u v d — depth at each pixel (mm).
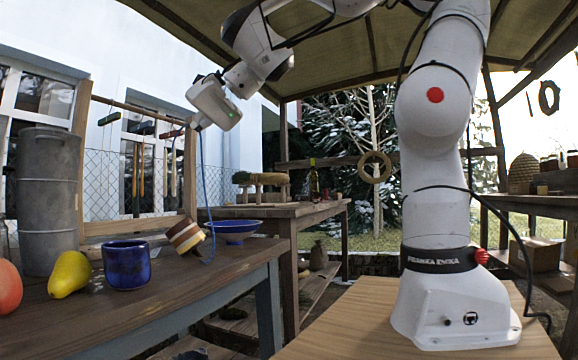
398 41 1714
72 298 248
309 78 2251
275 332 748
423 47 328
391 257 2241
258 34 435
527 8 1025
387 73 2166
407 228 338
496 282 266
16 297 160
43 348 141
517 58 1643
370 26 1493
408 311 307
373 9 1355
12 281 160
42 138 292
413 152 367
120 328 246
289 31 1497
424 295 283
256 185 1117
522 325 234
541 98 1389
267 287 751
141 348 301
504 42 1516
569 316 510
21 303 184
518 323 234
